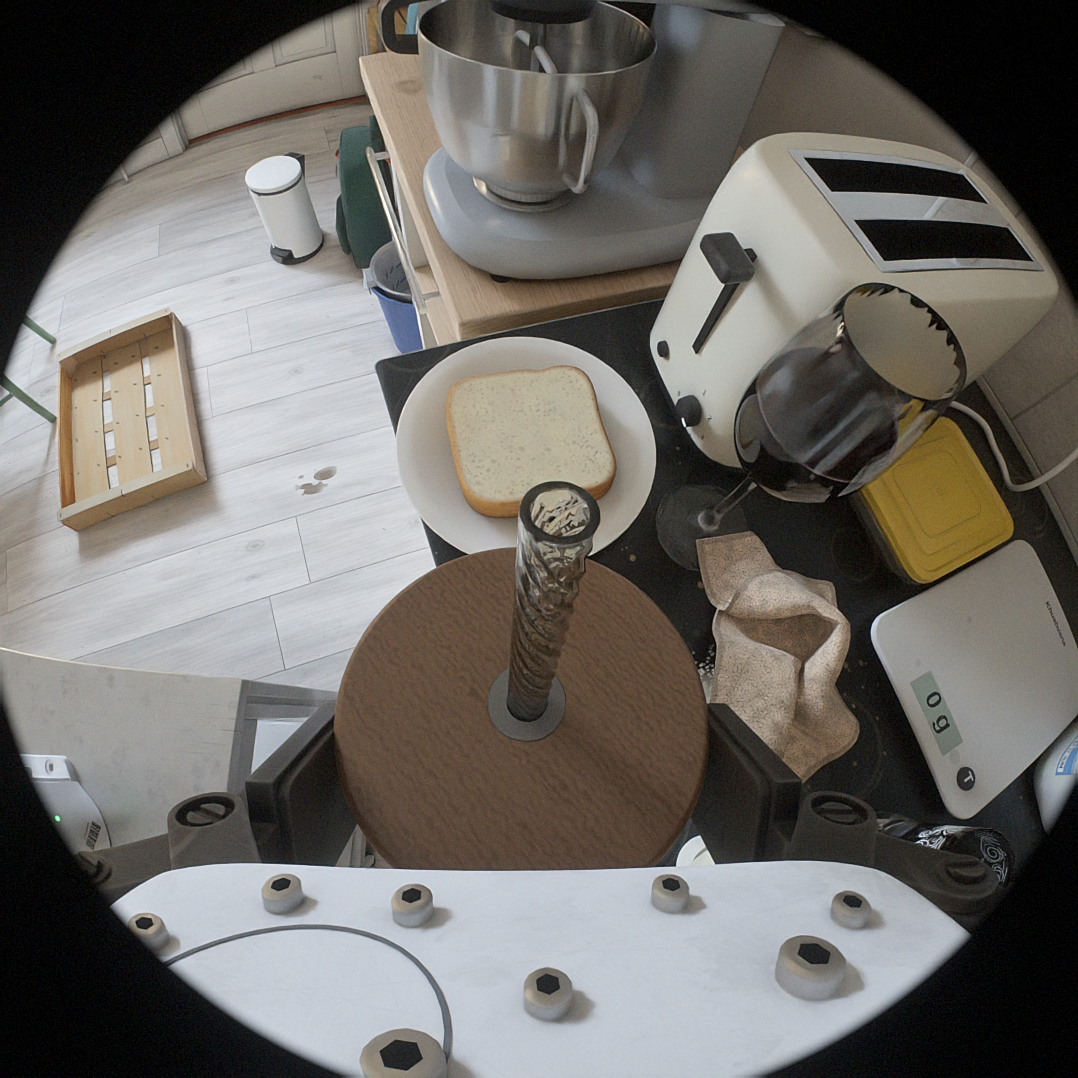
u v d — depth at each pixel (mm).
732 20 334
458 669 113
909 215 261
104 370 1353
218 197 1629
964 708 347
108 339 1335
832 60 478
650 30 362
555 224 473
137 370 1361
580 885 54
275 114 1824
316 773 93
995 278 257
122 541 1205
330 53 1663
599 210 487
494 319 475
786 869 56
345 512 1301
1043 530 434
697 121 429
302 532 1271
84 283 1456
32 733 422
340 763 99
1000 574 390
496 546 348
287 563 1241
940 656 359
